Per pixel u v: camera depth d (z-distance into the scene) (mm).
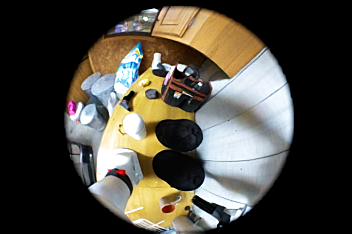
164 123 381
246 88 174
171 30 115
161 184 236
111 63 416
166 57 560
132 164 199
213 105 379
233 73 221
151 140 330
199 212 125
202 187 241
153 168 259
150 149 306
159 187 222
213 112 369
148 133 338
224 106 297
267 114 90
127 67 441
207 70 497
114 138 232
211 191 182
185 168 200
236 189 95
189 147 272
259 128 116
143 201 136
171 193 223
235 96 235
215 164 250
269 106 81
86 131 429
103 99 509
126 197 56
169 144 305
